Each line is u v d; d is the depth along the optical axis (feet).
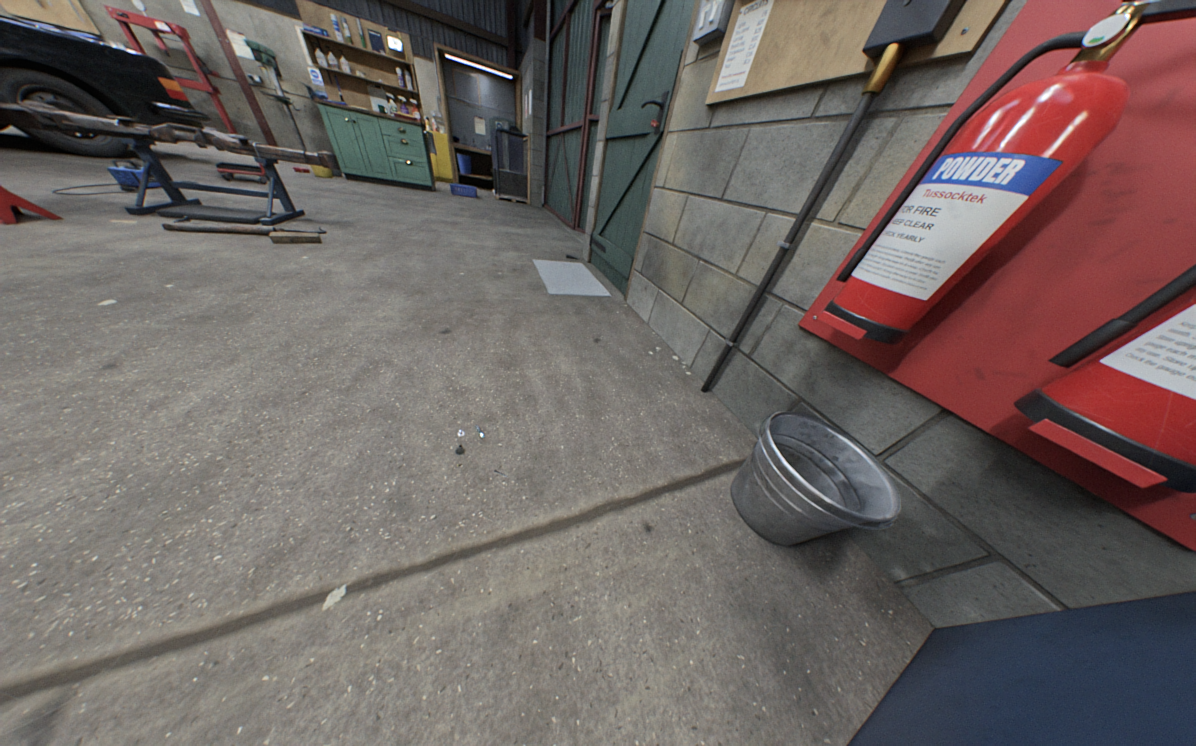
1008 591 1.487
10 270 2.962
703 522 2.120
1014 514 1.451
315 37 10.172
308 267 4.391
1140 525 1.135
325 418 2.224
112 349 2.360
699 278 3.655
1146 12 0.876
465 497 1.937
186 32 12.036
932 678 1.386
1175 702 0.771
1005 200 1.126
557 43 11.754
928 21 1.450
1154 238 1.039
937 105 1.572
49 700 0.992
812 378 2.417
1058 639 1.185
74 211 4.517
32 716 0.960
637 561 1.810
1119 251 1.106
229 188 5.724
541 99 13.441
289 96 14.721
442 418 2.458
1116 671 0.936
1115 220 1.107
